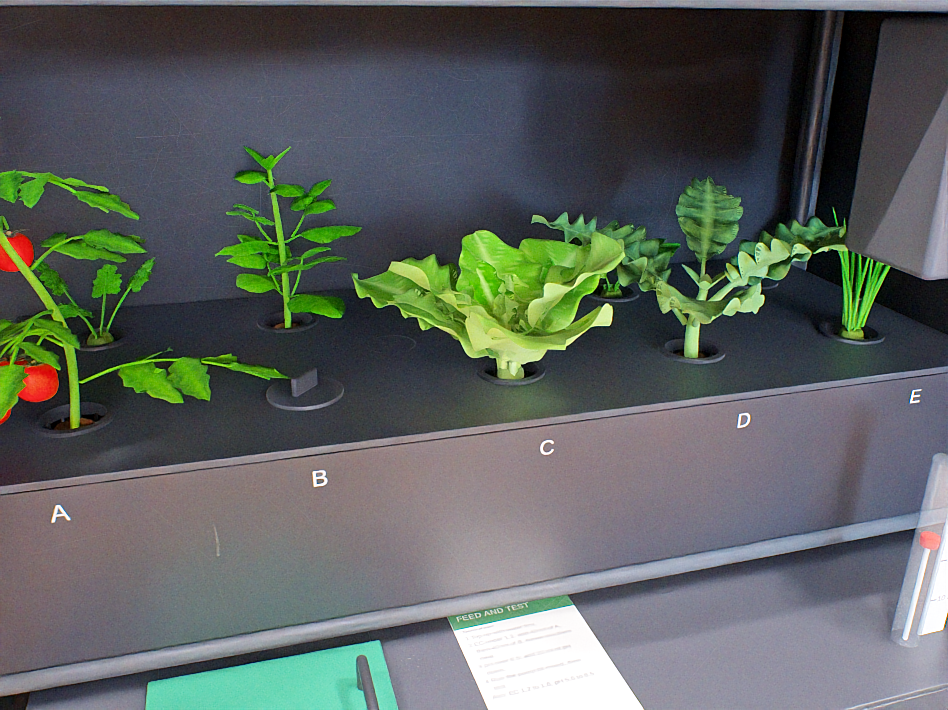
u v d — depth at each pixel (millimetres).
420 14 840
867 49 938
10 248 550
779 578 744
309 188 872
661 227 1002
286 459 586
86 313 714
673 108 951
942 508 806
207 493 579
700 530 717
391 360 734
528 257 755
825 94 948
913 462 759
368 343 770
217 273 877
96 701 606
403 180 896
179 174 832
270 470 586
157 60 790
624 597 719
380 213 902
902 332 804
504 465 638
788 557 772
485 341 640
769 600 716
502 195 933
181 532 584
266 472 585
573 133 929
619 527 691
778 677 633
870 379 709
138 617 599
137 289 778
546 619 692
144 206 834
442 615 680
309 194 793
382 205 900
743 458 701
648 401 660
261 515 596
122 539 574
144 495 567
